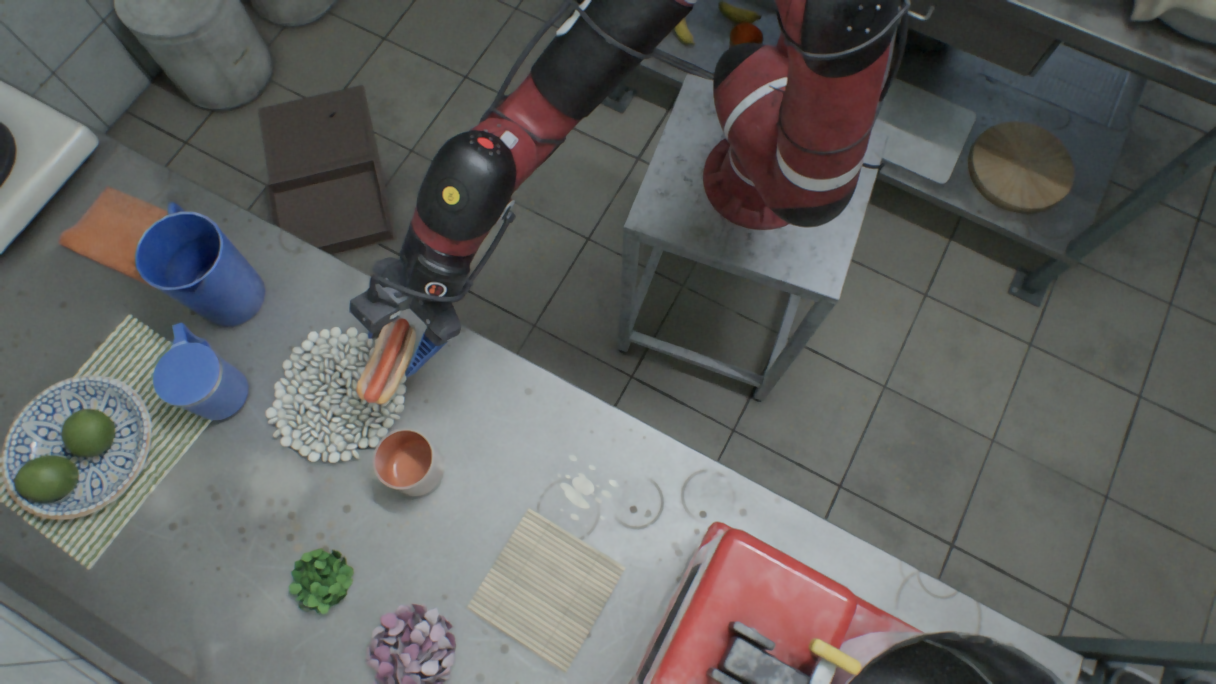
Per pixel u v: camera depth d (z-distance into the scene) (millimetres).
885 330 2094
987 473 1966
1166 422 2011
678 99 1495
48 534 1051
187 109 2325
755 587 736
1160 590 1873
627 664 1002
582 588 1029
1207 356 2071
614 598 1029
